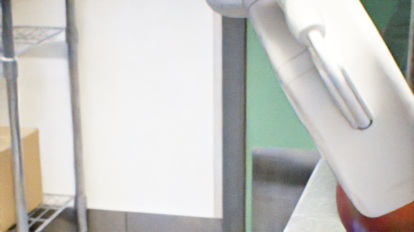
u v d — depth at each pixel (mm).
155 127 2802
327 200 618
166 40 2713
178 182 2837
